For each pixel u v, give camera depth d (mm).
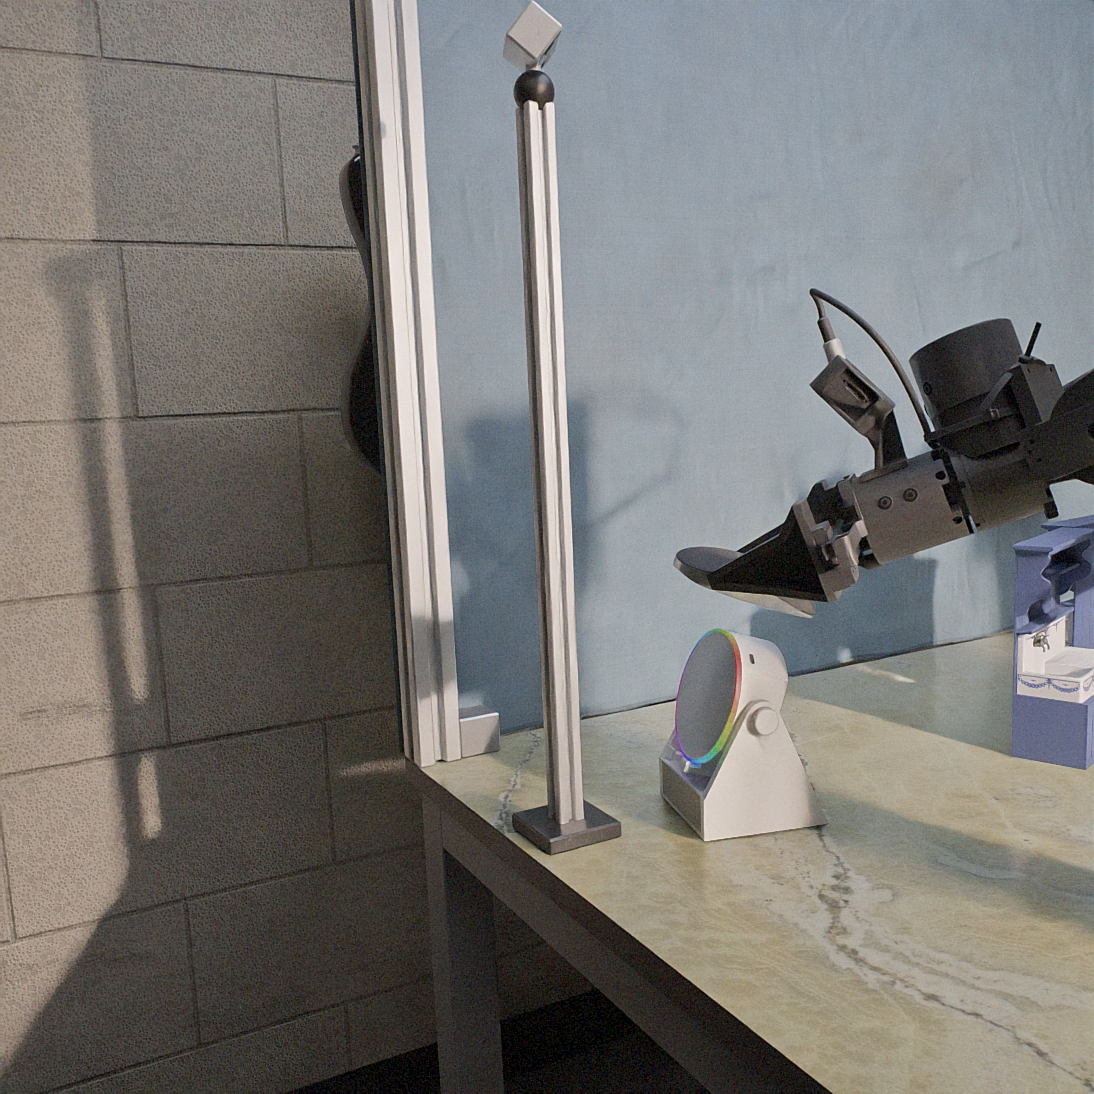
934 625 1279
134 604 1306
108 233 1248
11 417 1222
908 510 631
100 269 1248
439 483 903
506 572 995
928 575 1265
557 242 706
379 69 841
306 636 1411
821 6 1096
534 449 730
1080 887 653
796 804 754
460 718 944
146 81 1249
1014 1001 536
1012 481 608
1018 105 1245
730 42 1050
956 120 1200
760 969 577
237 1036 1427
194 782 1364
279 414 1362
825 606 1188
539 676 1029
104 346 1259
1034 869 680
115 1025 1351
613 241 1009
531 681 1024
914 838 735
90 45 1218
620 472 1039
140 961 1357
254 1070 1443
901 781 842
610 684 1060
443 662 923
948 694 1073
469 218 938
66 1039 1326
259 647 1383
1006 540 1319
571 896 685
